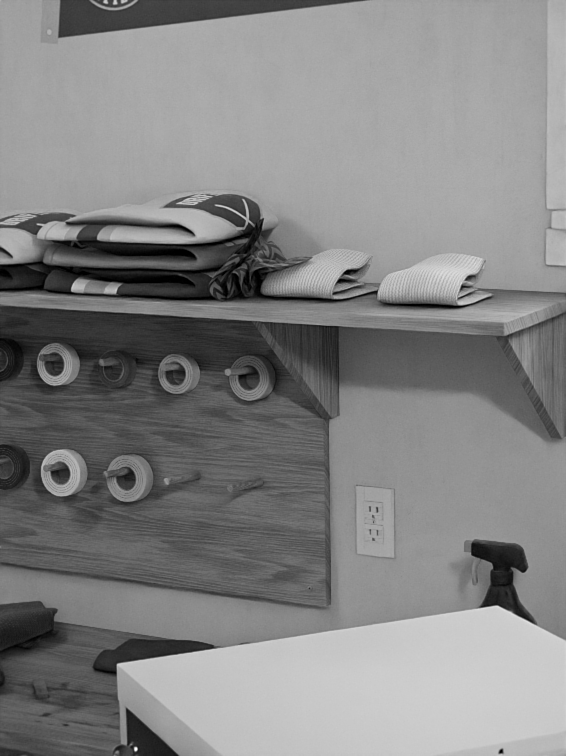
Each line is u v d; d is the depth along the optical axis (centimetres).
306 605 325.7
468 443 306.8
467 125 298.1
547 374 288.4
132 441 334.1
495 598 295.7
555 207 292.3
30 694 311.7
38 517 346.3
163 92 322.4
